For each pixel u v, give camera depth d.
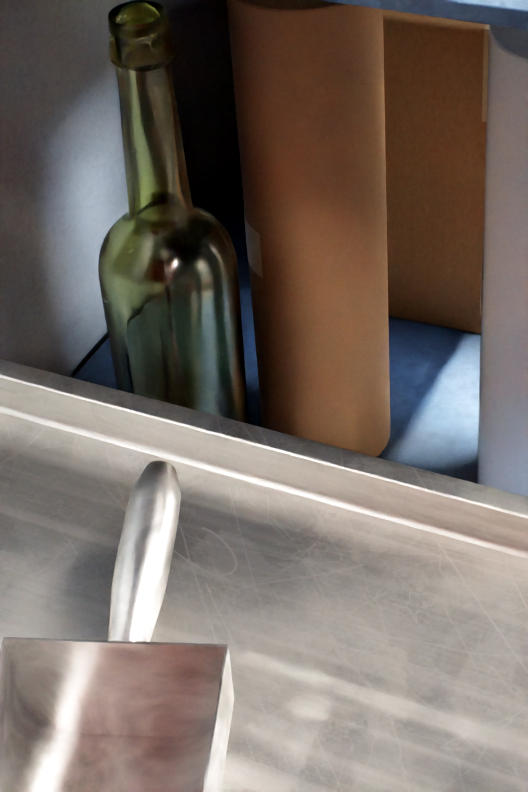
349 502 0.667
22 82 0.931
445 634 0.608
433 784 0.553
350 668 0.598
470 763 0.559
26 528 0.671
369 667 0.597
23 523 0.674
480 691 0.584
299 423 0.935
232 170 1.219
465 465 0.954
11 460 0.707
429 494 0.644
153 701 0.566
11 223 0.955
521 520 0.629
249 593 0.632
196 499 0.678
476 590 0.625
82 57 0.985
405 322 1.072
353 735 0.573
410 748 0.566
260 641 0.612
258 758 0.568
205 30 1.126
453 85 0.949
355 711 0.581
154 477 0.615
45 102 0.959
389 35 0.947
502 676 0.589
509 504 0.632
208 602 0.630
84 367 1.059
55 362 1.041
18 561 0.656
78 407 0.712
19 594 0.641
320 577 0.636
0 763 0.548
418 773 0.557
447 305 1.050
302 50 0.783
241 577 0.639
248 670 0.600
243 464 0.684
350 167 0.830
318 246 0.854
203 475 0.690
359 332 0.898
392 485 0.650
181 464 0.697
